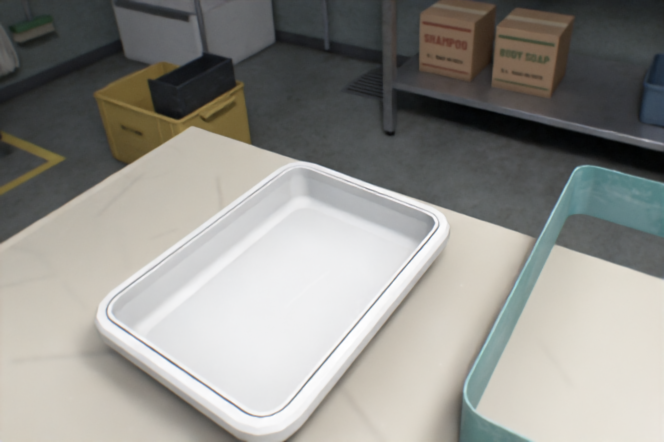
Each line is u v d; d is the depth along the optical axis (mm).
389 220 443
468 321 379
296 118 2341
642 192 434
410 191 1905
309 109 2402
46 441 319
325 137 2210
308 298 395
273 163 543
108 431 323
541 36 1856
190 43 2611
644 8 2067
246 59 2857
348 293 398
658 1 2033
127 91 2098
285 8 2925
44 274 429
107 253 446
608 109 1868
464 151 2096
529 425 317
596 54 2227
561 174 1958
